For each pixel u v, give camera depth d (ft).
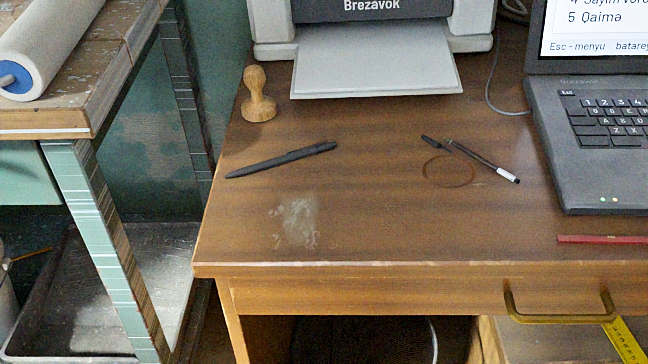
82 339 3.874
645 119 2.331
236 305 2.209
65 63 2.195
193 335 3.883
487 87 2.682
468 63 2.867
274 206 2.186
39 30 2.002
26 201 2.436
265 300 2.182
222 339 4.686
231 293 2.167
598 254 1.935
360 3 2.741
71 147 2.240
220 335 4.714
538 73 2.616
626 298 2.091
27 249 4.524
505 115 2.534
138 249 4.213
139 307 2.882
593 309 2.138
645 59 2.544
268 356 3.041
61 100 2.005
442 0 2.723
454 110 2.581
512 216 2.084
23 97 1.989
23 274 4.335
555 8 2.480
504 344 2.868
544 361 2.789
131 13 2.486
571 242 1.964
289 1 2.761
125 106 4.343
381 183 2.250
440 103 2.627
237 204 2.205
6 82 1.919
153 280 4.045
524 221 2.063
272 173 2.328
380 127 2.517
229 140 2.504
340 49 2.796
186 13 3.847
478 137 2.430
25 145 2.243
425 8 2.750
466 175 2.259
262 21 2.807
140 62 3.264
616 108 2.395
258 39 2.868
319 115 2.606
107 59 2.201
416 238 2.030
